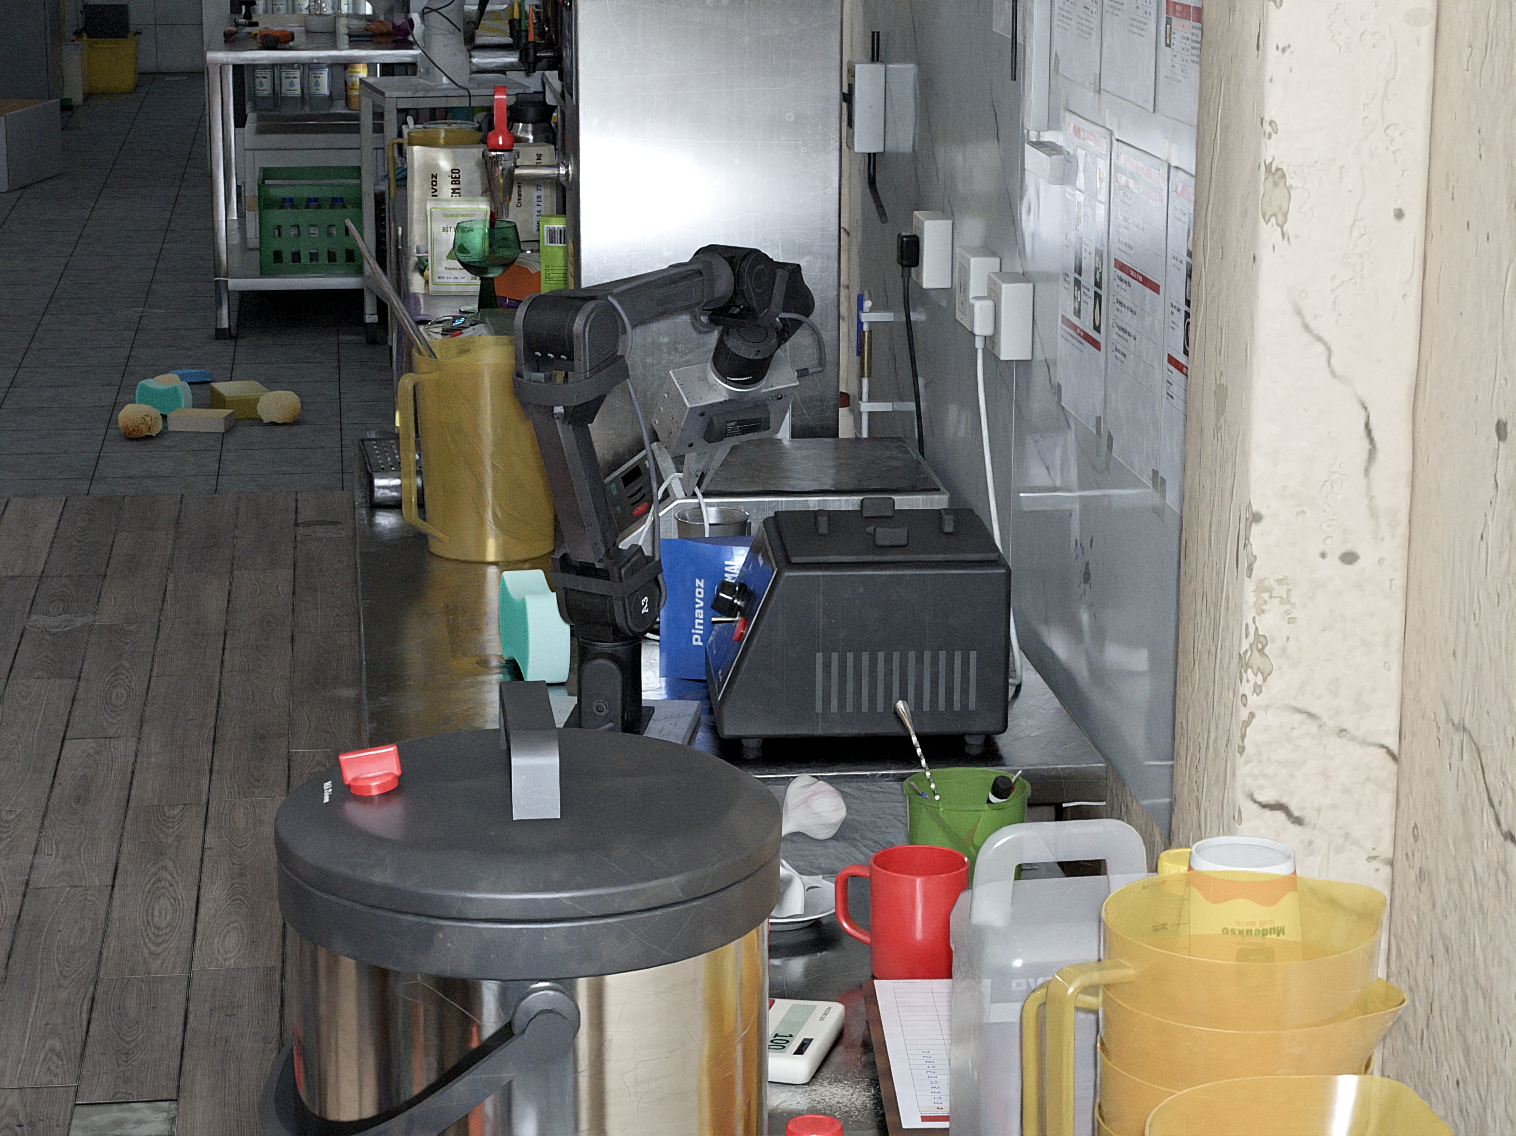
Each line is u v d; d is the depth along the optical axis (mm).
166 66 17808
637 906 1542
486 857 1542
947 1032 2534
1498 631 2225
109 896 5290
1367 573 2398
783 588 3273
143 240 12017
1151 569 3156
